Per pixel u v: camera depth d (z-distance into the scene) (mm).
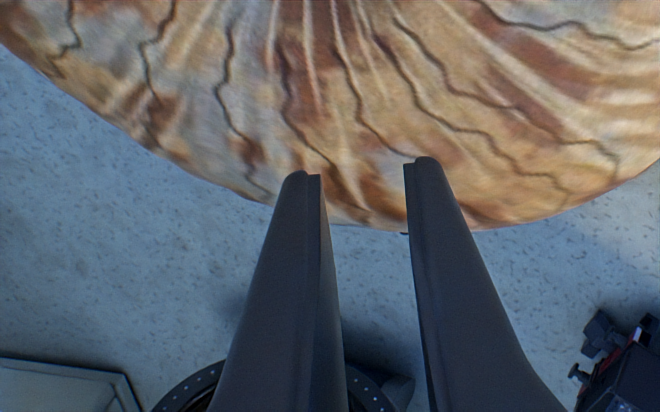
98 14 240
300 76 232
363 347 293
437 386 118
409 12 218
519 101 222
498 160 232
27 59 262
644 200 250
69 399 315
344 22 224
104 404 315
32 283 314
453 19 216
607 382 257
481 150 230
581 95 220
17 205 302
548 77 219
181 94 244
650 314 262
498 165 232
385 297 283
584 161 231
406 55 222
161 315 307
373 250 277
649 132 229
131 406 323
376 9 220
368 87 228
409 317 284
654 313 264
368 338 291
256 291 128
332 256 145
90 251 303
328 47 226
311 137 240
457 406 115
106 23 240
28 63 265
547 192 239
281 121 239
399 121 231
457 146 231
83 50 247
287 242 132
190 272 297
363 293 284
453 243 131
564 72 218
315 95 233
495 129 227
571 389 281
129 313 310
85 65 250
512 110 223
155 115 251
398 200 245
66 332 320
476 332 122
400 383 284
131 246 298
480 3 213
